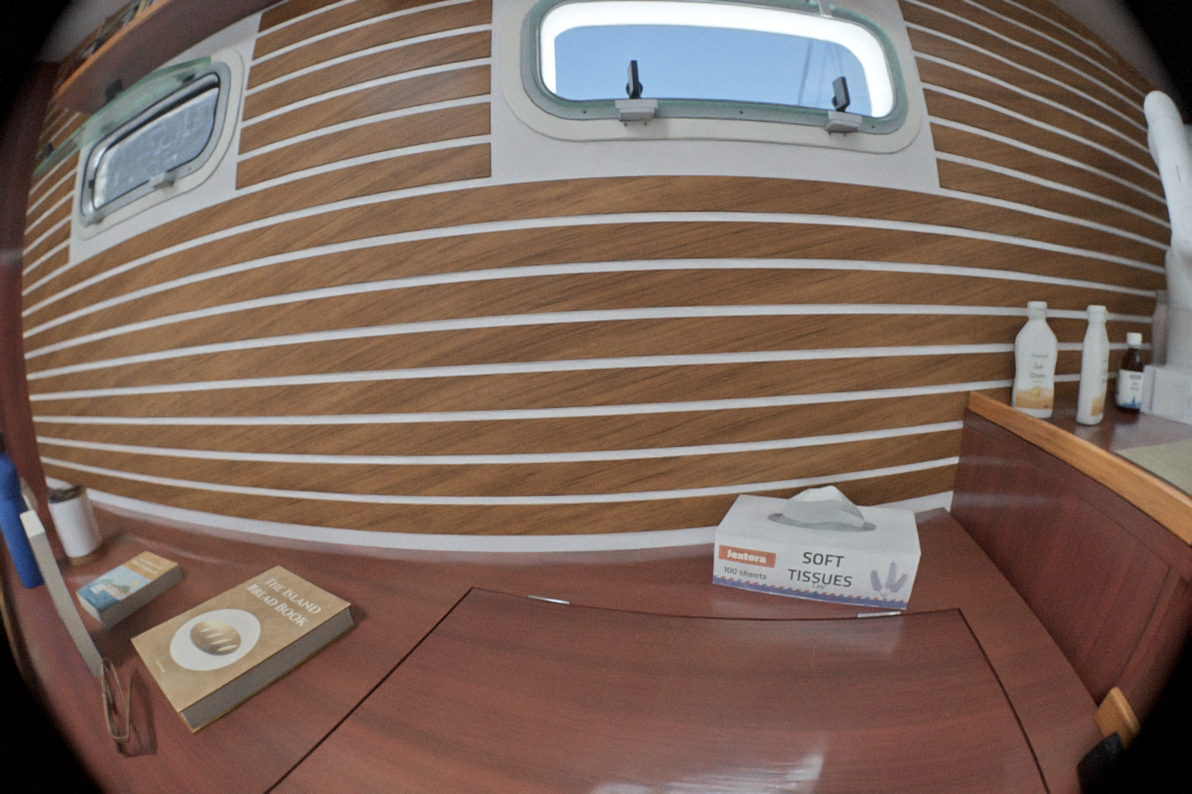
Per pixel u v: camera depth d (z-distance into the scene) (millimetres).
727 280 546
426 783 235
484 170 528
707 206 532
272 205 532
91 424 592
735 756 257
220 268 549
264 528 612
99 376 575
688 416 571
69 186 510
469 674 363
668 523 594
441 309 554
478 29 499
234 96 500
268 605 389
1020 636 282
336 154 522
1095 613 211
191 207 533
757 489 590
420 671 362
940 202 522
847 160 522
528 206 535
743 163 526
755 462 580
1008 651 272
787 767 237
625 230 538
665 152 526
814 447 576
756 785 226
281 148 519
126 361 573
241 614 363
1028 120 492
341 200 535
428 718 303
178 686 233
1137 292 494
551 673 368
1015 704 209
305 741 250
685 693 333
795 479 583
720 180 527
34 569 277
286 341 566
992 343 551
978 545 481
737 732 281
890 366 559
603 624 441
